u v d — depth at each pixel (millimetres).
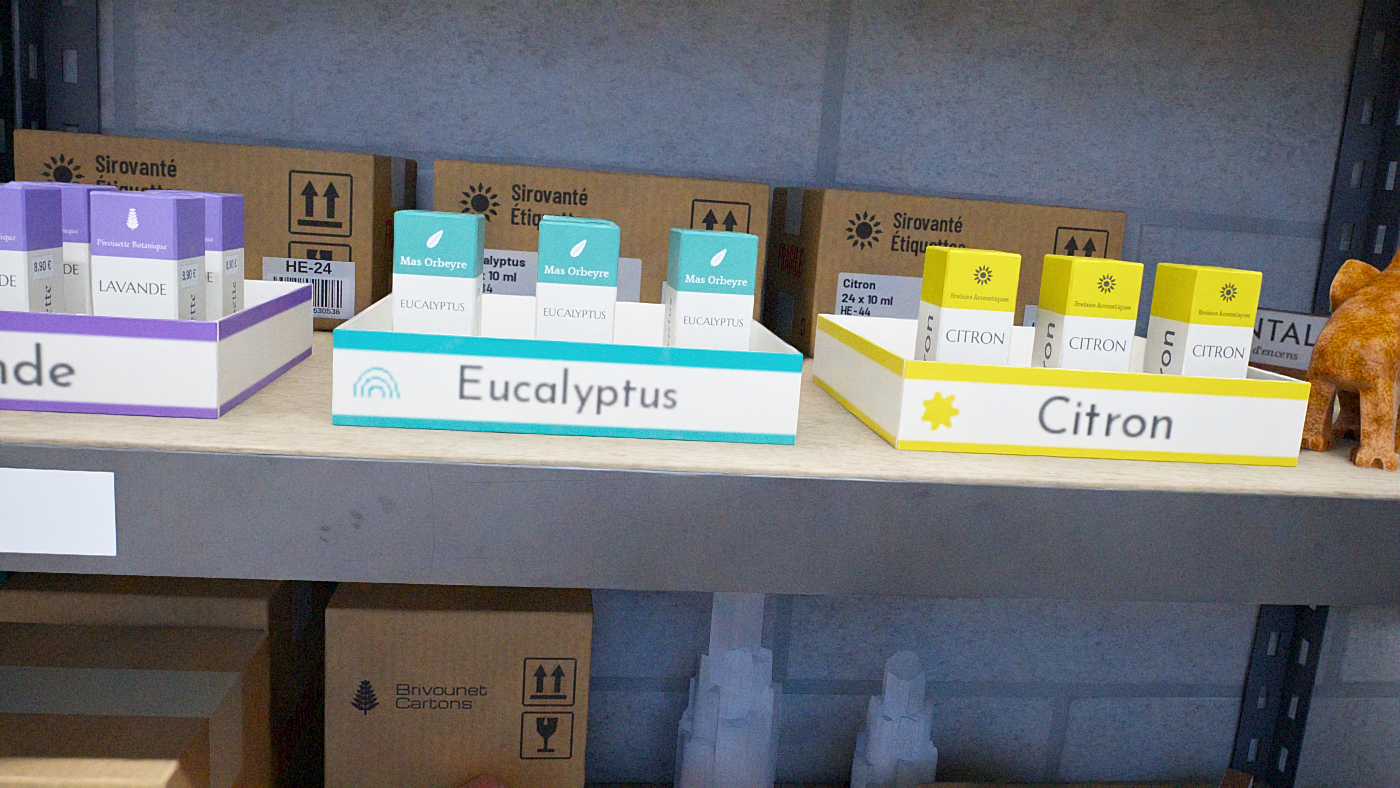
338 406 384
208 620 600
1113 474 399
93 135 570
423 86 758
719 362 398
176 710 472
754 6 775
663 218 614
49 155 569
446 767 623
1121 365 434
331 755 612
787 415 405
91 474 342
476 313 408
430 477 355
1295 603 404
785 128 794
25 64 695
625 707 867
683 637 861
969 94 806
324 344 559
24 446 338
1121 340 432
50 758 427
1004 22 799
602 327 406
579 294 403
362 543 357
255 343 425
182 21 731
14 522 341
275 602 618
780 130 794
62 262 405
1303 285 867
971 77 804
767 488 370
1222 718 936
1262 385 427
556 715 627
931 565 383
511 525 362
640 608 852
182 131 745
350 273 596
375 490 354
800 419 458
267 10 737
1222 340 438
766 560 375
